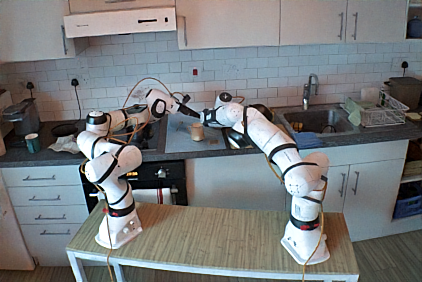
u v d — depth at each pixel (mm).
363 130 2083
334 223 1505
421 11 2359
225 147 1959
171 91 2425
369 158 2062
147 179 1927
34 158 1886
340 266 1259
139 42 2290
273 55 2398
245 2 1943
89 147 1484
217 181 2018
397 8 2023
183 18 1909
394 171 2117
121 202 1440
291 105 2537
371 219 2239
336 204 2160
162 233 1498
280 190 2079
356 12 1970
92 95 2385
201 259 1343
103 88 2375
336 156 2033
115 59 2314
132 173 1905
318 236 1319
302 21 2007
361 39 2074
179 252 1384
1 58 1923
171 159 1921
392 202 2207
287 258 1324
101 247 1412
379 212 2225
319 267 1265
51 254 2119
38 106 2376
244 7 1953
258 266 1294
